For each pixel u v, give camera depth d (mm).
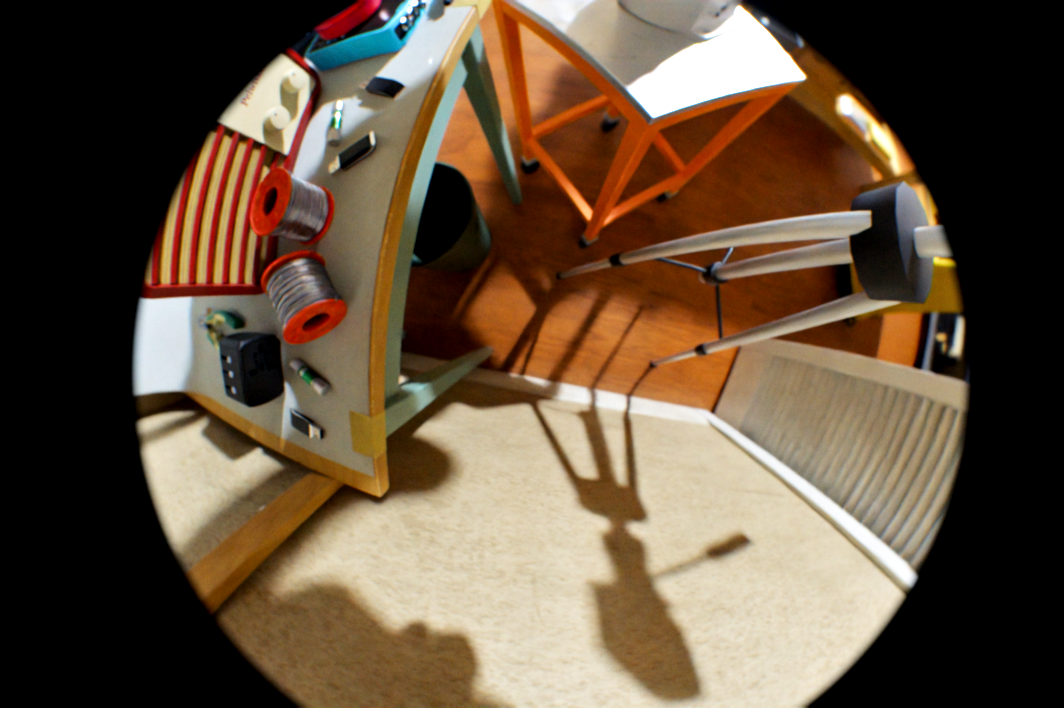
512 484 368
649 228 819
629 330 905
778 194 753
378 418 222
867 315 717
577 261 851
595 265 570
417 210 269
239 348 143
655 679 121
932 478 161
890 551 182
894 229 74
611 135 733
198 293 96
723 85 179
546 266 856
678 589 217
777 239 180
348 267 181
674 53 170
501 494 341
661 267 851
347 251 177
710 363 931
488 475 376
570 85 675
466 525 270
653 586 222
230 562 89
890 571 149
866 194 94
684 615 184
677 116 216
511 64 302
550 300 883
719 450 628
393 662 106
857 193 695
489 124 376
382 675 93
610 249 840
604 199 461
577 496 369
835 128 490
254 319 189
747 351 850
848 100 366
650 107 197
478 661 127
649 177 772
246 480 189
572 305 887
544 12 155
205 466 163
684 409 930
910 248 73
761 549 272
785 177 729
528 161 688
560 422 638
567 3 149
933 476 160
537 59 637
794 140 670
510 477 384
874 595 132
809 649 109
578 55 192
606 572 239
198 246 85
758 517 348
